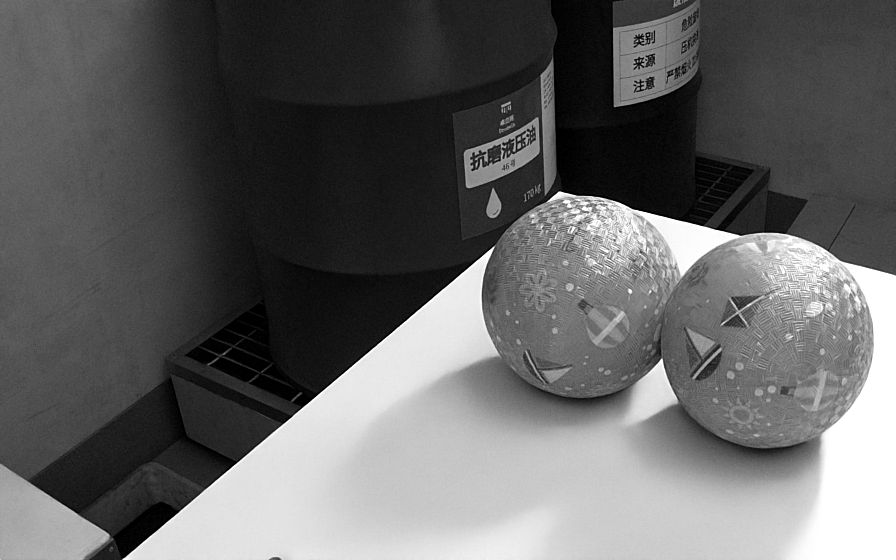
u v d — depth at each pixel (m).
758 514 0.832
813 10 2.370
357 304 1.779
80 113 1.834
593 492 0.872
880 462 0.867
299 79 1.590
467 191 1.691
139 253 2.034
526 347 0.906
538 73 1.714
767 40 2.475
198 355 2.123
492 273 0.932
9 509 1.209
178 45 1.978
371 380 1.024
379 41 1.535
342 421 0.975
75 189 1.868
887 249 2.249
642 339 0.892
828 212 2.403
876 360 0.984
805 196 2.610
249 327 2.164
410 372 1.030
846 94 2.418
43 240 1.838
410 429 0.958
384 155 1.629
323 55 1.555
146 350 2.112
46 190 1.816
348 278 1.750
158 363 2.148
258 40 1.594
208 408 2.074
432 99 1.586
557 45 2.066
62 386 1.954
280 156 1.689
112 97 1.883
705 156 2.649
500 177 1.715
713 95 2.633
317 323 1.838
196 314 2.204
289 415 1.911
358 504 0.881
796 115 2.522
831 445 0.891
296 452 0.943
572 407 0.967
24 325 1.848
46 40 1.734
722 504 0.846
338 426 0.969
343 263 1.738
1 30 1.656
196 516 0.881
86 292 1.949
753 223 2.567
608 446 0.918
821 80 2.440
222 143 2.141
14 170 1.750
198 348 2.114
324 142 1.633
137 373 2.106
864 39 2.328
